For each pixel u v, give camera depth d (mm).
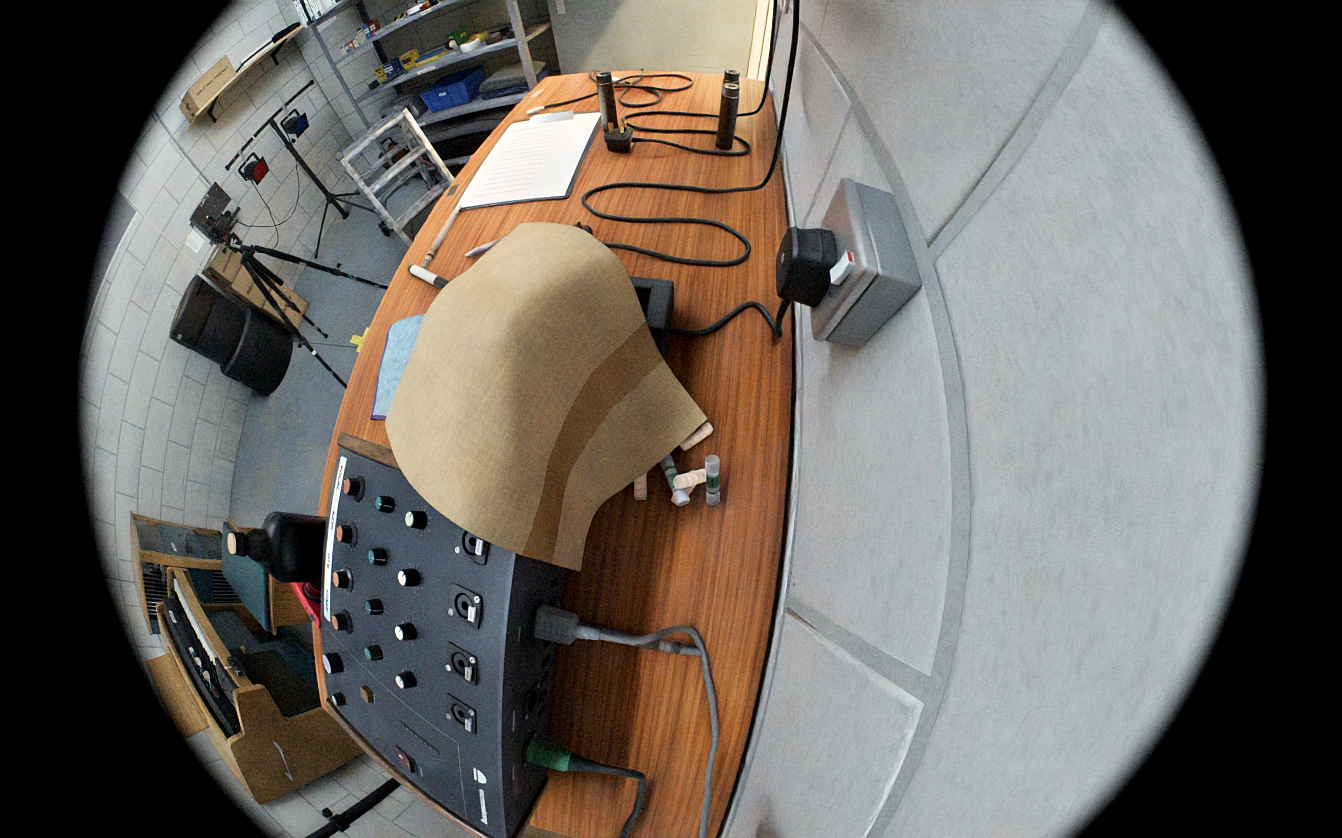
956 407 129
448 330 183
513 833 118
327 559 227
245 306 1105
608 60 1316
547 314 204
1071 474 60
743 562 315
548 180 482
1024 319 86
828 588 222
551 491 231
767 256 431
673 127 539
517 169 498
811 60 328
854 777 100
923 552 132
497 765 138
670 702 267
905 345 177
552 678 265
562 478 256
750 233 444
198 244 579
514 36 1010
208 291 662
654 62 1325
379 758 136
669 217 444
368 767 524
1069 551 53
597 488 316
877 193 179
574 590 305
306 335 1451
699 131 528
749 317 400
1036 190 67
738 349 387
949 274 133
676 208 459
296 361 1392
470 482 174
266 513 1079
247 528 721
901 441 172
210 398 921
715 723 253
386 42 937
